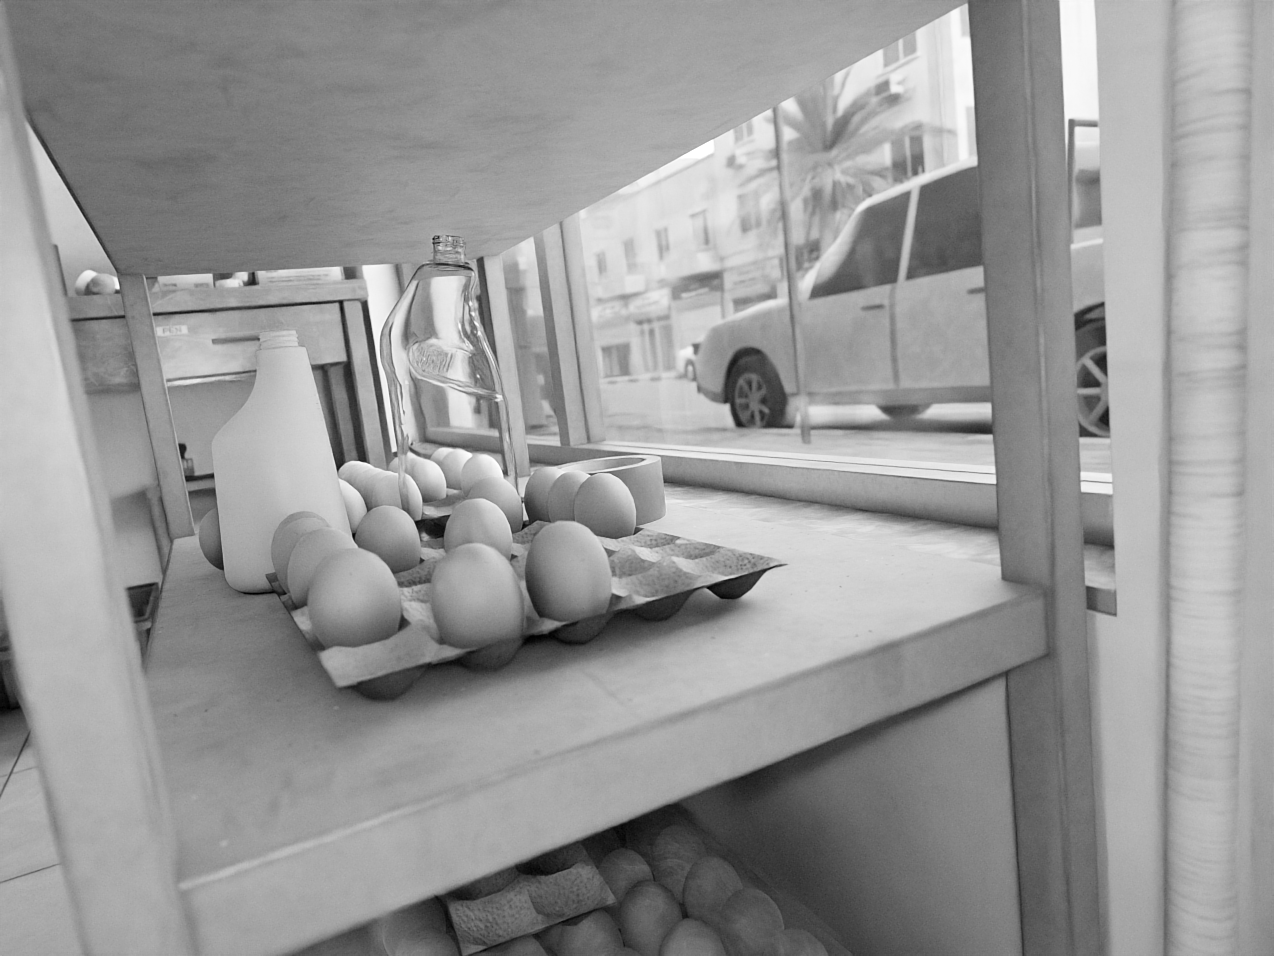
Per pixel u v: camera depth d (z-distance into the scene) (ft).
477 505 1.722
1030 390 1.336
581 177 2.321
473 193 2.359
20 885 3.760
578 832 1.007
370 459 6.044
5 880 3.818
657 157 2.196
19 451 0.718
